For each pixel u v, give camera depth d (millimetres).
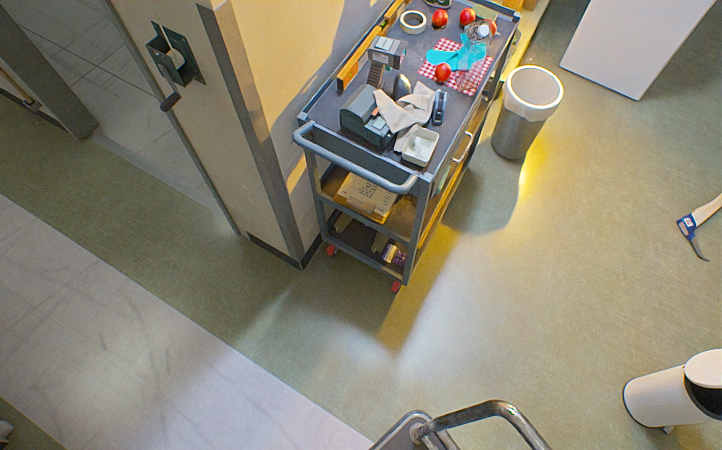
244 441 1603
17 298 1848
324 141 1296
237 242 2013
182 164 2225
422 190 1163
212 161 1468
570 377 1754
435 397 1701
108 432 1605
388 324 1842
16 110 2369
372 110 1161
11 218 2038
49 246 1973
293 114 1271
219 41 886
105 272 1918
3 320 1801
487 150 2335
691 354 1817
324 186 1585
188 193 2135
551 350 1807
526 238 2072
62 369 1711
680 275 1999
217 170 1512
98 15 2792
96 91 2461
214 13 822
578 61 2584
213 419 1637
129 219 2055
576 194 2210
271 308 1861
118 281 1899
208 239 2016
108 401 1658
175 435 1606
